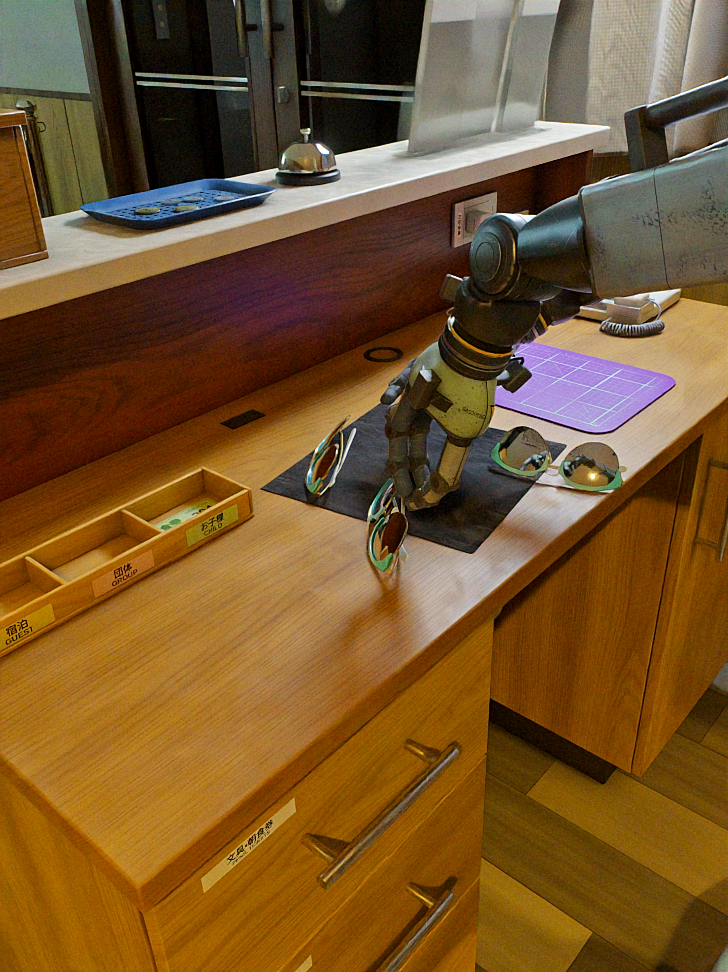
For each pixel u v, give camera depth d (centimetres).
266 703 66.4
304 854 69.0
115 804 58.5
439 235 139.0
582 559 134.6
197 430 108.3
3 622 71.0
